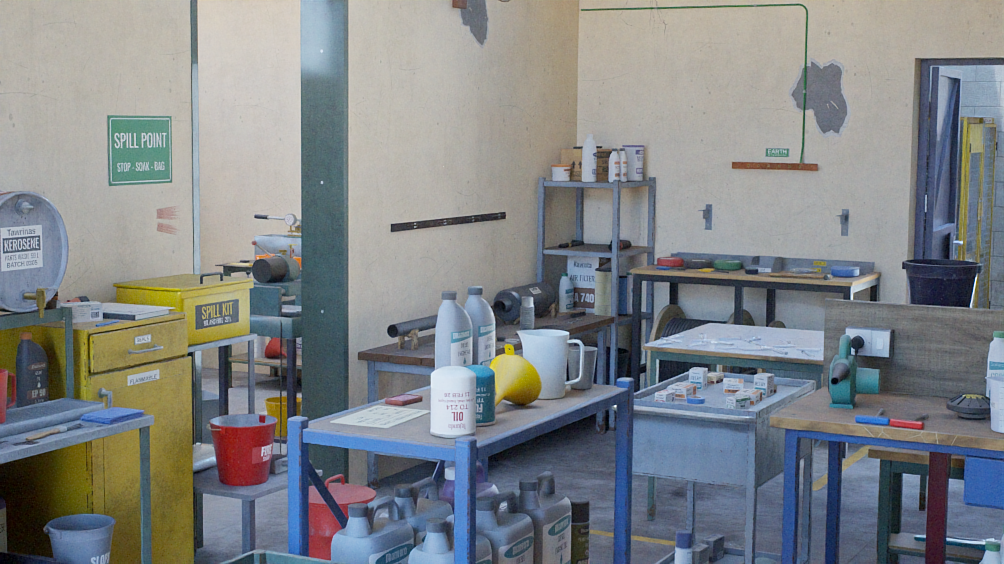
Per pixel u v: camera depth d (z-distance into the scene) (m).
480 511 3.380
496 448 3.159
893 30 8.375
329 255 7.135
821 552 6.309
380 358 7.170
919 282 5.133
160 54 5.893
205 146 10.593
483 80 8.206
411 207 7.620
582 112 9.268
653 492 6.751
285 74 10.235
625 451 3.793
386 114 7.363
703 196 8.962
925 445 4.527
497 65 8.338
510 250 8.603
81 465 5.046
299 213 10.283
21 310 4.680
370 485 7.307
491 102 8.301
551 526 3.560
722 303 8.968
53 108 5.407
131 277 5.820
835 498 5.183
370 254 7.309
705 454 4.943
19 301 4.695
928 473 5.248
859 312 5.138
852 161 8.543
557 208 9.114
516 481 7.487
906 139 8.396
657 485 7.435
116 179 5.711
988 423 4.616
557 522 3.588
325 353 7.194
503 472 7.674
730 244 8.913
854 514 6.925
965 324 4.982
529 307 7.813
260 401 9.512
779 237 8.774
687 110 8.960
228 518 6.745
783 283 8.141
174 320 5.454
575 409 3.501
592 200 9.290
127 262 5.795
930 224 8.617
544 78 8.858
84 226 5.579
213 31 10.475
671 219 9.067
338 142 7.056
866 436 4.577
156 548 5.338
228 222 10.561
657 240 9.119
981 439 4.421
